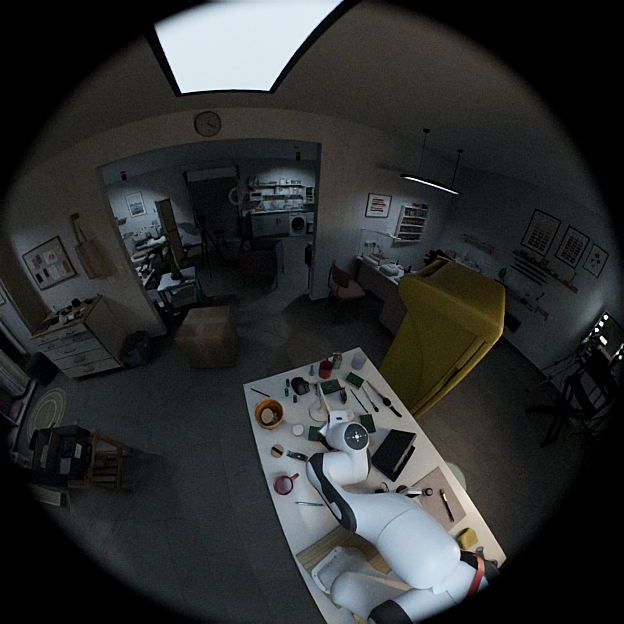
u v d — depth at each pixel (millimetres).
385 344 2304
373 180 2000
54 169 610
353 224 2327
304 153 3800
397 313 2177
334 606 233
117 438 1180
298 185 5368
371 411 923
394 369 1472
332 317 2707
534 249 1575
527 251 1689
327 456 424
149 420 1399
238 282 3459
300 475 682
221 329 1724
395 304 2176
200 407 1587
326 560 392
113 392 1538
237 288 3286
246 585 524
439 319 989
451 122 886
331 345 2284
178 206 4404
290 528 506
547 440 926
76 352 1313
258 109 1155
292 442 800
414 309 1114
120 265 1489
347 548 424
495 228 2070
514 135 584
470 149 1294
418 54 314
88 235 1158
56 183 697
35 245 828
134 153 980
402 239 2810
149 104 651
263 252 2839
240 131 1242
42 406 1070
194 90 155
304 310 2820
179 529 761
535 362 1778
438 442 1323
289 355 2148
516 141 640
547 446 926
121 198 3494
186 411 1536
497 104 396
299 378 1040
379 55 399
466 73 302
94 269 1334
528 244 1642
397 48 318
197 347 1703
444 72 369
